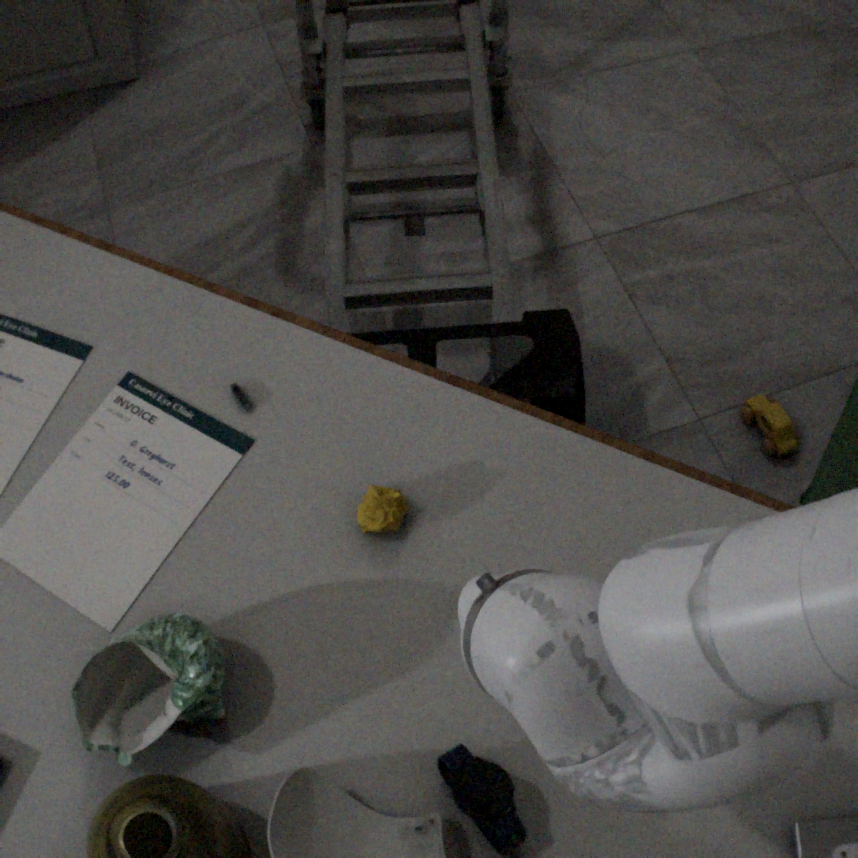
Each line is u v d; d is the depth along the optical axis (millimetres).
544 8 2807
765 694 480
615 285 2342
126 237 2378
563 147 2545
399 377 1084
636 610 514
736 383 2225
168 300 1125
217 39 2724
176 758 884
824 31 2808
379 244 2381
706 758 515
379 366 1090
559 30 2762
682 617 494
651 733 584
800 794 887
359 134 2551
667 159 2536
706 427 2171
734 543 491
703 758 516
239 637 942
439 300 2000
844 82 2705
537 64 2691
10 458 1022
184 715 858
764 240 2421
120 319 1111
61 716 896
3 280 1135
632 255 2385
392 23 2762
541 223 2424
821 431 2174
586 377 2222
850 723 919
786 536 465
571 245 2396
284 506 1009
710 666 487
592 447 1051
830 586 435
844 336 2295
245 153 2514
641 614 512
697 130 2590
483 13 2357
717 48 2749
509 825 833
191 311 1118
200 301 1125
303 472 1027
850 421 1602
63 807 856
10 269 1142
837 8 2864
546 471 1036
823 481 1550
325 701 917
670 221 2439
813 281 2367
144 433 1042
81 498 1003
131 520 994
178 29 2746
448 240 2392
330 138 2156
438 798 878
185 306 1121
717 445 2151
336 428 1053
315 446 1042
